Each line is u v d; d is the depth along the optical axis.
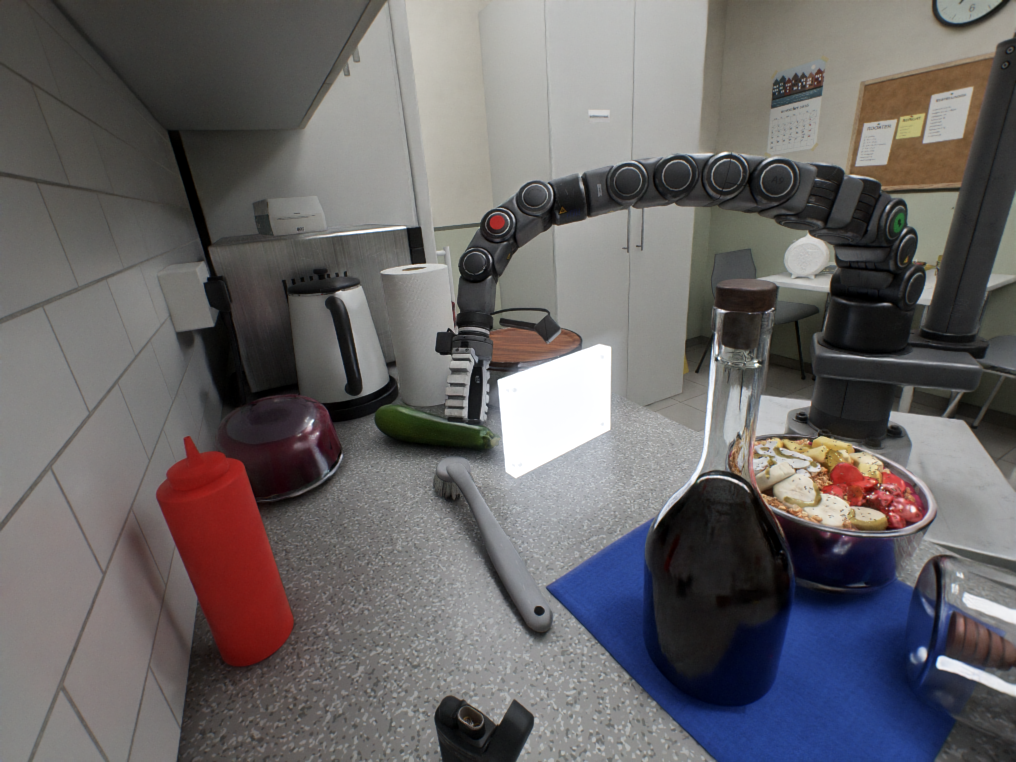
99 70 0.584
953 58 2.104
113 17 0.506
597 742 0.290
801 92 2.678
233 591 0.334
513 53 2.061
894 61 2.286
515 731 0.216
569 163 2.037
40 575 0.210
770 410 0.895
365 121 1.345
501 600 0.398
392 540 0.481
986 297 2.119
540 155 2.059
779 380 2.944
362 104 1.329
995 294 2.161
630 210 2.275
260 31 0.577
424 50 2.176
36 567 0.209
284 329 0.874
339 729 0.309
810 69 2.612
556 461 0.598
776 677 0.318
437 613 0.391
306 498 0.564
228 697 0.336
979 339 0.644
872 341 0.636
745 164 0.522
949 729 0.281
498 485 0.558
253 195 1.265
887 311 0.618
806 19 2.574
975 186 0.583
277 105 0.967
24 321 0.253
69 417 0.275
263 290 0.839
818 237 0.579
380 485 0.578
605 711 0.307
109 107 0.585
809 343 2.971
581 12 1.870
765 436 0.463
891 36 2.275
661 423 0.672
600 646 0.351
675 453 0.594
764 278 2.436
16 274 0.257
